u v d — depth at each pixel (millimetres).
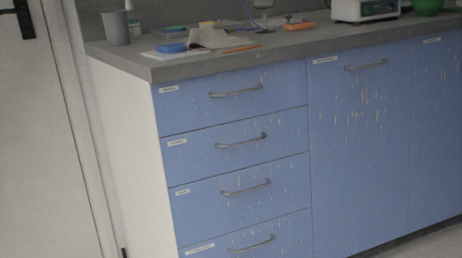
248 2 2192
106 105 1937
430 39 1963
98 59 1853
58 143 2049
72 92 1992
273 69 1686
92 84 2011
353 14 1884
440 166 2244
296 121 1801
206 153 1677
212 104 1626
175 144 1613
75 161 2105
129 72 1622
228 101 1649
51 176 2080
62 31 1901
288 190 1891
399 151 2093
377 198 2127
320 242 2059
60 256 2216
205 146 1666
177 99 1565
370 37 1797
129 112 1736
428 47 1972
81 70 1992
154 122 1566
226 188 1760
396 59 1918
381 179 2099
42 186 2077
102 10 1930
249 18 2219
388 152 2065
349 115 1904
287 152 1829
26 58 1889
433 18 1956
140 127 1688
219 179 1734
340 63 1804
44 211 2116
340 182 1999
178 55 1565
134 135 1765
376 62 1837
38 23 1868
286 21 2062
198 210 1737
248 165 1770
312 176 1922
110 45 1833
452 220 2534
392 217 2211
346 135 1931
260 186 1779
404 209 2230
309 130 1843
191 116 1606
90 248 2269
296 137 1825
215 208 1767
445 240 2451
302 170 1889
